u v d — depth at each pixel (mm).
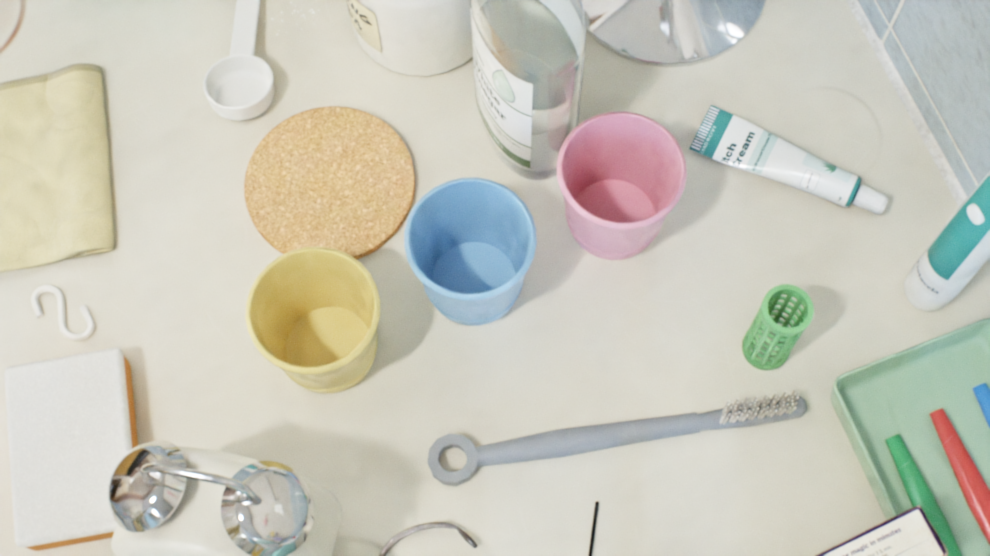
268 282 667
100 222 730
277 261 662
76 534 656
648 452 694
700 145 752
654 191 732
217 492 573
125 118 766
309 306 714
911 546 604
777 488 687
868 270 731
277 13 791
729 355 713
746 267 731
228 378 709
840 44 782
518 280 660
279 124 757
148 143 760
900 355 691
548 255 734
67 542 665
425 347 715
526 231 678
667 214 695
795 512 683
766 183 750
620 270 731
